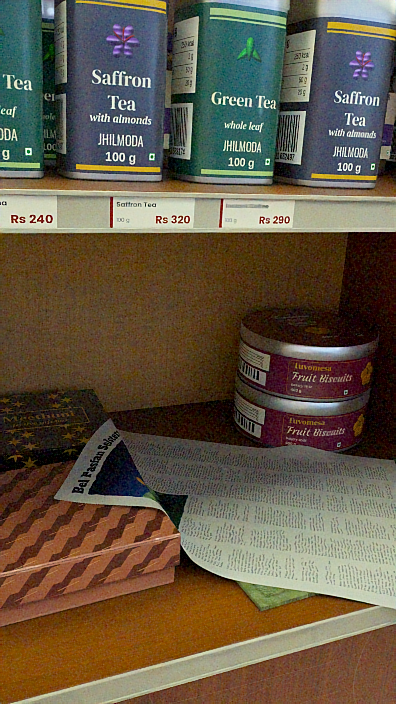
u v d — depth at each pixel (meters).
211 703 0.606
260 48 0.454
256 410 0.880
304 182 0.501
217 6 0.435
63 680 0.492
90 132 0.432
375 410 0.995
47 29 0.541
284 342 0.832
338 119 0.484
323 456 0.852
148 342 0.953
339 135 0.489
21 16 0.395
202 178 0.471
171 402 1.000
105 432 0.751
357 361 0.843
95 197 0.379
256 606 0.582
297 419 0.853
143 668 0.508
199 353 0.991
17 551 0.550
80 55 0.417
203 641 0.538
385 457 0.873
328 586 0.606
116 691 0.504
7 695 0.477
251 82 0.459
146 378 0.971
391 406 0.960
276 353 0.841
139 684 0.511
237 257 0.965
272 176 0.494
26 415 0.808
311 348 0.822
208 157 0.466
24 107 0.412
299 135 0.498
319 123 0.484
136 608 0.571
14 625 0.544
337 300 1.058
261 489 0.765
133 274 0.912
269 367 0.852
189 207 0.403
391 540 0.682
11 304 0.860
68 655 0.516
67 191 0.371
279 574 0.619
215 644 0.536
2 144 0.413
